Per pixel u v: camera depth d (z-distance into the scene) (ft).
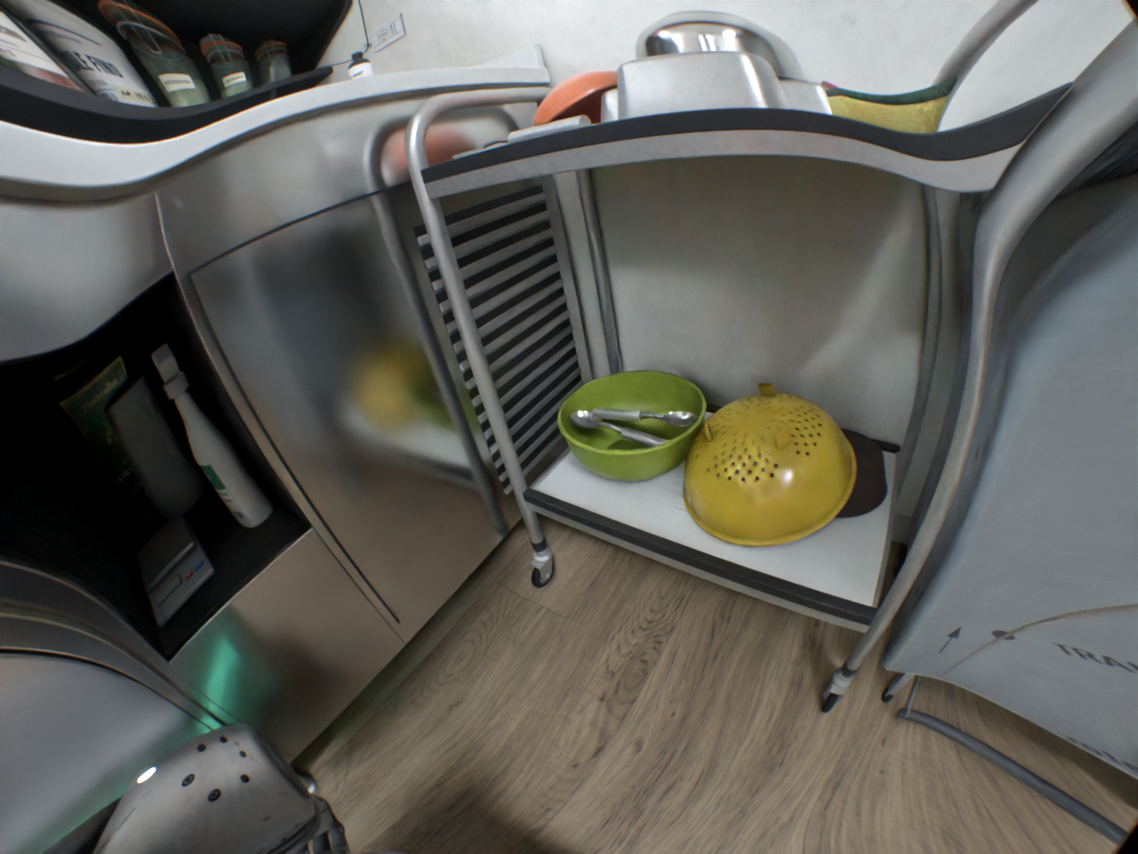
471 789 1.840
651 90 1.010
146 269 0.941
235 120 0.944
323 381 1.596
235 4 1.852
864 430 2.255
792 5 1.119
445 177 1.459
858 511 1.796
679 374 2.828
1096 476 0.630
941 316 1.617
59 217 0.708
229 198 1.129
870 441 1.880
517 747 2.023
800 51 1.243
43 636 0.782
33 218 0.687
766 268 2.116
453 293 1.813
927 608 1.180
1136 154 0.533
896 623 1.539
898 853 1.074
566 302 2.773
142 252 0.904
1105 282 0.517
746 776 1.606
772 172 1.806
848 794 1.220
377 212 1.619
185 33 1.957
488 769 1.934
